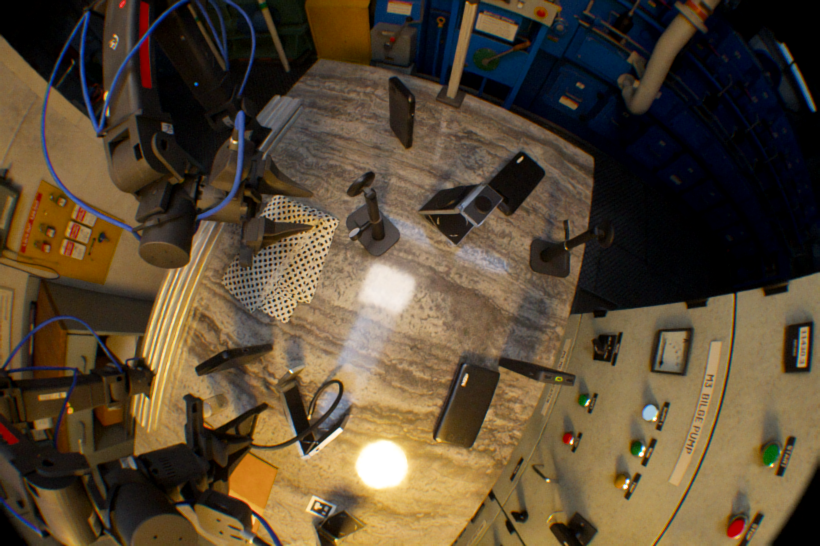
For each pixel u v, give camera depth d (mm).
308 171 506
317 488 379
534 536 292
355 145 518
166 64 1454
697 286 1291
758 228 747
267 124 488
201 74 255
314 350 436
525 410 413
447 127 530
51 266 450
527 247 476
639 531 123
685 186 1219
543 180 507
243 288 444
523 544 300
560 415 457
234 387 417
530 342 440
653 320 309
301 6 1191
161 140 185
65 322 404
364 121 532
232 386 417
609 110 1170
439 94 538
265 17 1085
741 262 1229
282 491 373
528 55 967
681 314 249
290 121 518
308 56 1609
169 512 79
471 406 395
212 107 322
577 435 374
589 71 1025
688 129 807
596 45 794
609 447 282
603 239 304
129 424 721
